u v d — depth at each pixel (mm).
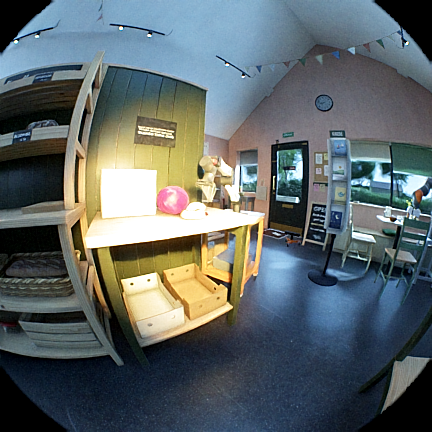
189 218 637
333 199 1244
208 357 625
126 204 645
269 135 3423
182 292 983
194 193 1177
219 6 960
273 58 2195
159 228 494
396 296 609
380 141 1483
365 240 1266
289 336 729
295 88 2572
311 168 2706
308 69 2131
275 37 1648
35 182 459
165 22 1107
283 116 3017
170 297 814
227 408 286
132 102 767
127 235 416
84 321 408
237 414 245
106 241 376
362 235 1460
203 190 802
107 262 405
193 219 644
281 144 3229
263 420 185
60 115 477
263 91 3038
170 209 700
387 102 1000
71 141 379
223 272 1286
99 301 764
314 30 1175
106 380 310
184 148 1074
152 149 933
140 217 655
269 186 3602
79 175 632
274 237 2995
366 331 490
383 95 1008
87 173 692
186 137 1062
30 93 186
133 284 882
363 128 1637
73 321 498
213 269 1335
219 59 2063
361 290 970
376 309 633
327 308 905
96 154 707
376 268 1241
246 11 1073
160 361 556
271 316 959
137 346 475
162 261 1079
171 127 972
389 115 1076
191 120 1061
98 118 659
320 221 2316
